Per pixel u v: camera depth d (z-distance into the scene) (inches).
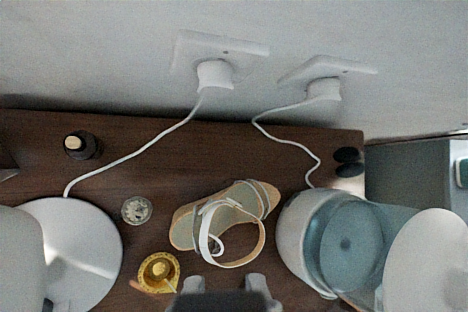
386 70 10.62
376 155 40.54
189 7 6.35
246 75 10.20
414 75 11.22
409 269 10.18
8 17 6.75
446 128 27.52
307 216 15.58
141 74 10.97
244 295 3.16
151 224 15.87
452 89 13.32
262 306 2.93
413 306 10.13
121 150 15.32
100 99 15.05
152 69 10.41
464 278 9.90
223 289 17.47
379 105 16.83
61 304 13.22
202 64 8.76
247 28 7.33
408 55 9.17
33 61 9.58
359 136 22.09
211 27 7.27
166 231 16.18
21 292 5.55
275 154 19.10
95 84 12.29
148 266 15.29
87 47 8.46
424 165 33.53
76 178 14.33
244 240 18.08
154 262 15.63
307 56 9.23
